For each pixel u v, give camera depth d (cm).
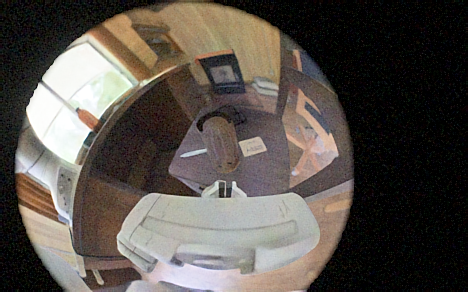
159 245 5.4
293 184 38.7
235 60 50.2
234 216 6.7
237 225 5.8
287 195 5.7
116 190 24.7
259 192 20.4
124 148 72.9
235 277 30.2
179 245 5.4
